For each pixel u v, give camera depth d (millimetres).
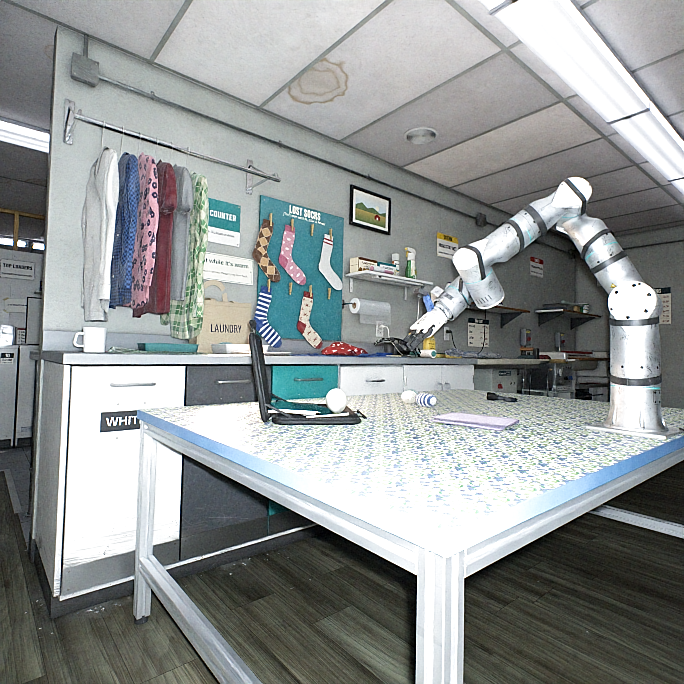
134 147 2150
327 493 700
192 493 1728
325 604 1602
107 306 1627
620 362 1276
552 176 3469
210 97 2408
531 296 4722
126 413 1577
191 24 1930
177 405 1695
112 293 1783
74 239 1980
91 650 1332
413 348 1478
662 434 1178
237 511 1851
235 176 2497
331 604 1603
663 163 3012
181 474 1704
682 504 2795
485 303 1464
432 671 555
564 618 1548
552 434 1198
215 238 2410
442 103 2496
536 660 1331
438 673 537
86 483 1493
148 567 1400
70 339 1949
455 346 3825
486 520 580
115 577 1545
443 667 533
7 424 3895
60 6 1844
